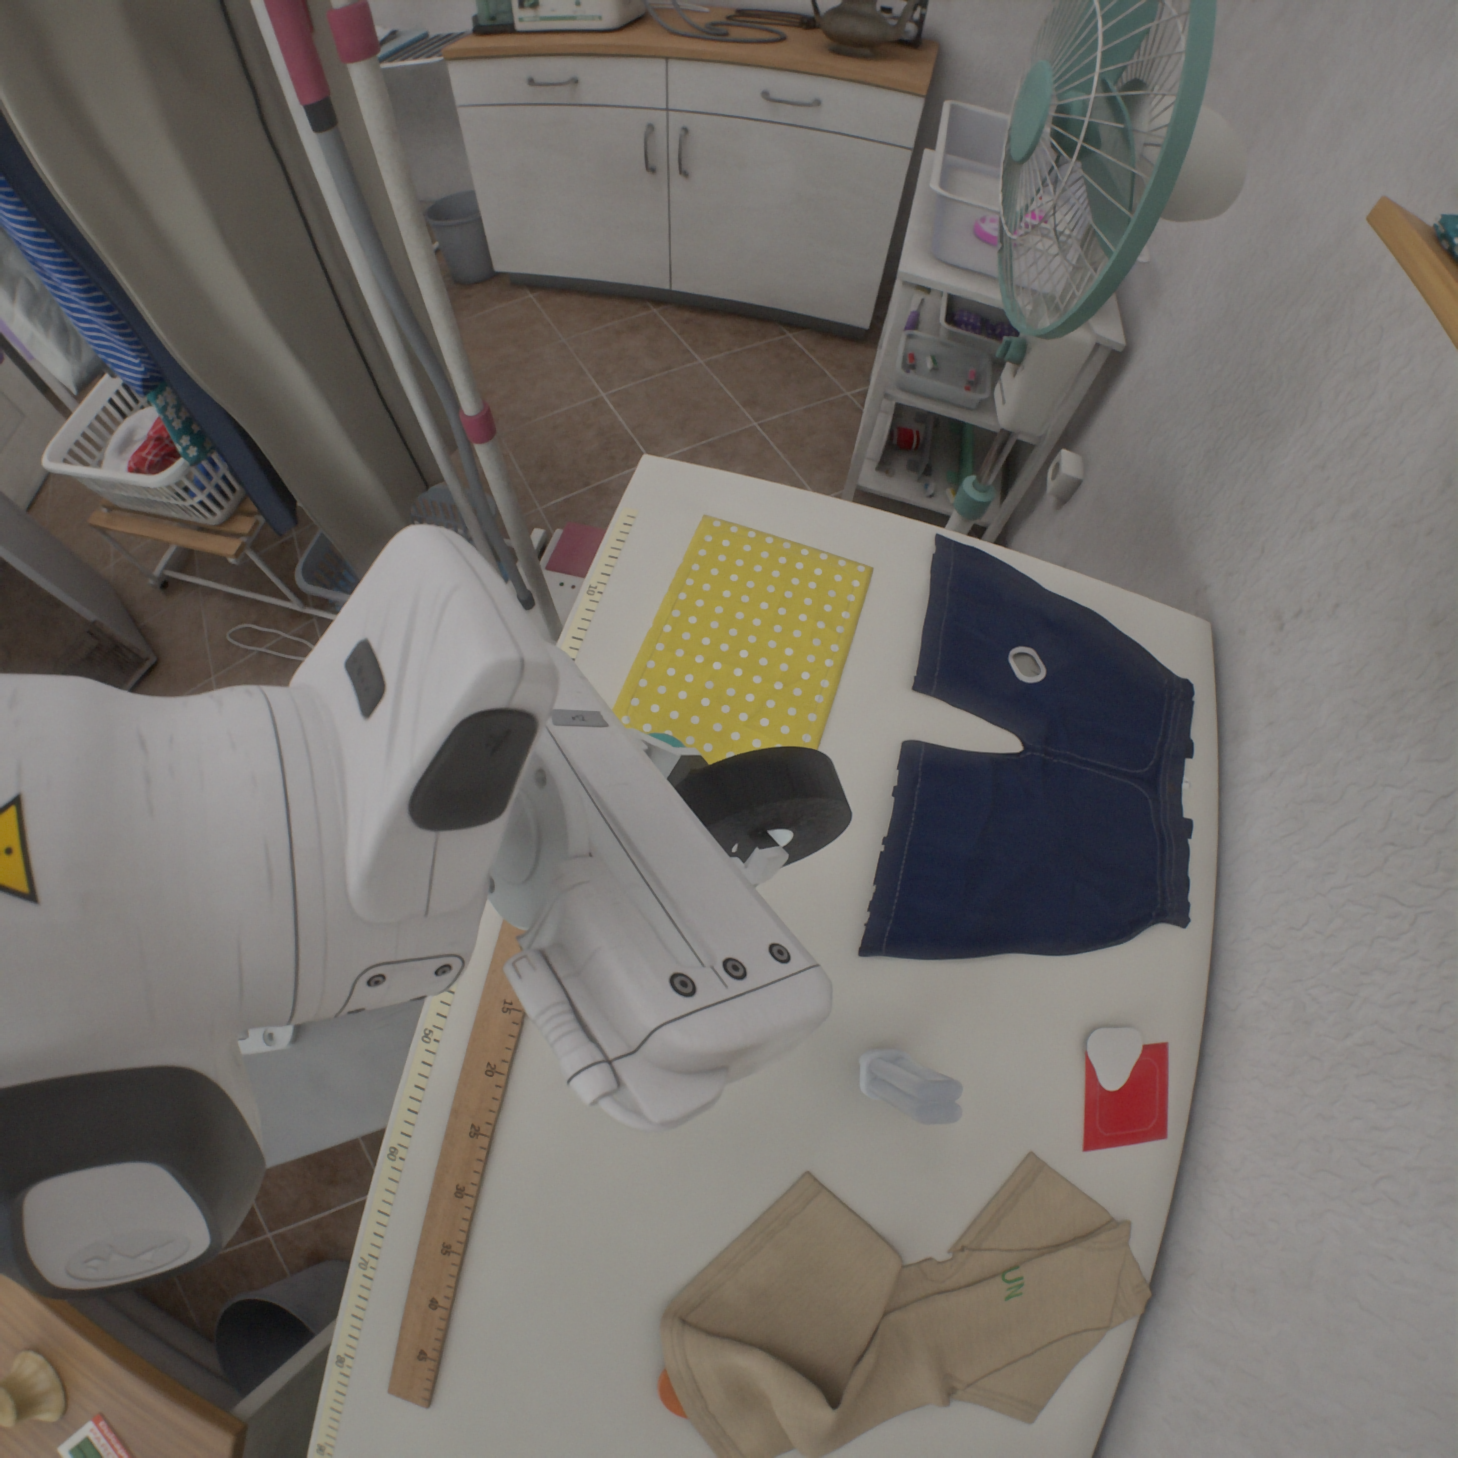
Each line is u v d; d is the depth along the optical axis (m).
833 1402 0.342
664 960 0.172
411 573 0.136
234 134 0.437
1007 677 0.560
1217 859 0.529
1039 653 0.571
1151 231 0.331
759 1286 0.385
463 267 1.870
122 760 0.098
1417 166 0.298
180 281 0.478
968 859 0.504
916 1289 0.385
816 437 1.705
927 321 1.318
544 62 1.161
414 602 0.131
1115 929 0.484
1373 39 0.307
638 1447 0.331
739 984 0.179
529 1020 0.451
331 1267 0.911
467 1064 0.432
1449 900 0.272
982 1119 0.436
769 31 1.168
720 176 1.412
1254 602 0.550
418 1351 0.346
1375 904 0.332
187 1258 0.114
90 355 0.601
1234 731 0.549
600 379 1.761
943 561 0.597
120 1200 0.091
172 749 0.108
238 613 1.450
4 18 0.187
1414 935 0.292
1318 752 0.427
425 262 0.499
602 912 0.175
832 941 0.482
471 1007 0.452
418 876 0.132
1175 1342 0.332
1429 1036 0.256
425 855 0.132
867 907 0.492
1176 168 0.288
